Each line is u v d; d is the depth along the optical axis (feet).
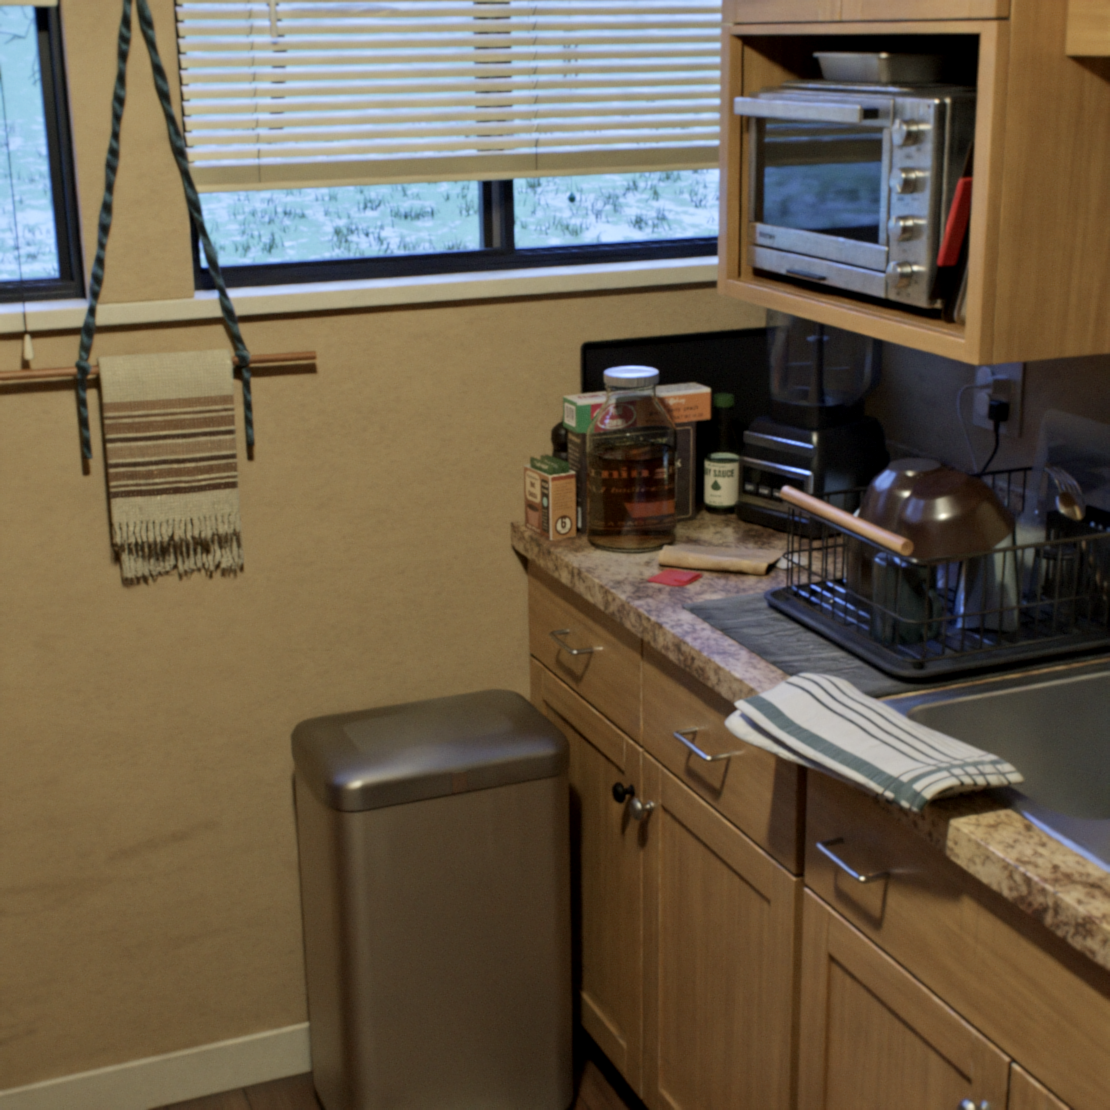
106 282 8.238
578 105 8.978
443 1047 8.829
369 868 8.404
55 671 8.680
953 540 7.012
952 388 9.144
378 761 8.427
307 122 8.424
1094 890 5.330
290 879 9.472
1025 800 5.932
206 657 8.962
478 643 9.537
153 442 8.390
